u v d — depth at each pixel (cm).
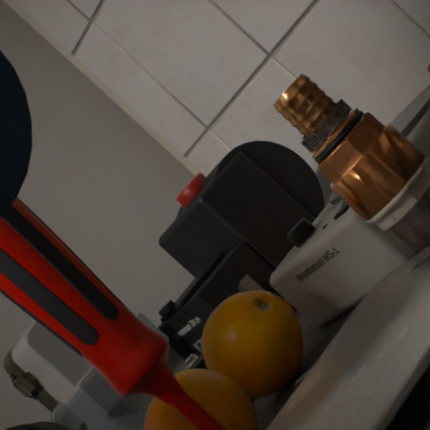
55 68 129.5
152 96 124.8
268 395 79.6
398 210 66.1
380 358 55.4
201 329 102.2
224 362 77.8
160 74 121.4
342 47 103.5
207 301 99.0
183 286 126.1
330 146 66.1
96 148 128.0
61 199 124.6
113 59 124.5
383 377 52.4
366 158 65.4
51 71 129.2
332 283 80.2
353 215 74.5
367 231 74.4
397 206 66.0
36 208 123.3
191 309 100.9
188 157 128.4
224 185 103.3
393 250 74.5
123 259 124.7
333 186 67.0
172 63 119.0
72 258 41.2
